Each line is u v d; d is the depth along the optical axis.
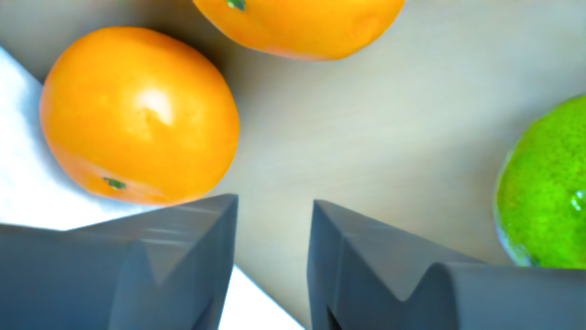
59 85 0.439
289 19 0.357
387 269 0.128
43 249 0.098
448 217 0.485
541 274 0.100
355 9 0.353
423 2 0.406
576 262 0.376
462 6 0.402
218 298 0.159
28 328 0.094
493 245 0.489
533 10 0.394
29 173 0.482
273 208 0.518
